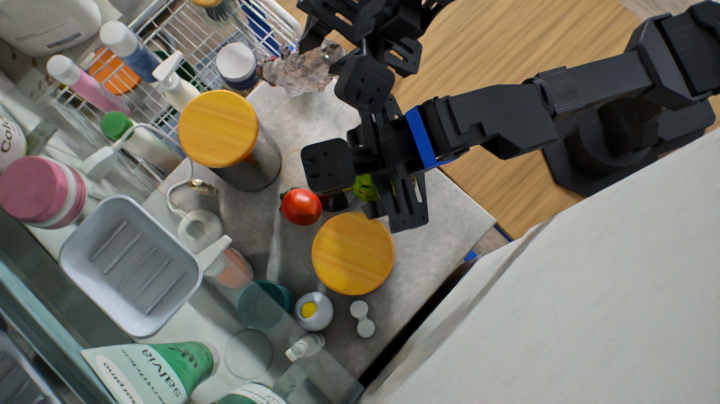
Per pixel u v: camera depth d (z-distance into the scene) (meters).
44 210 0.456
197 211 0.897
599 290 0.234
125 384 0.335
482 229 0.906
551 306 0.282
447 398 0.325
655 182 0.294
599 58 1.081
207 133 0.742
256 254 0.904
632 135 0.908
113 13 1.091
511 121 0.526
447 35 1.093
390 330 0.880
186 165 0.932
